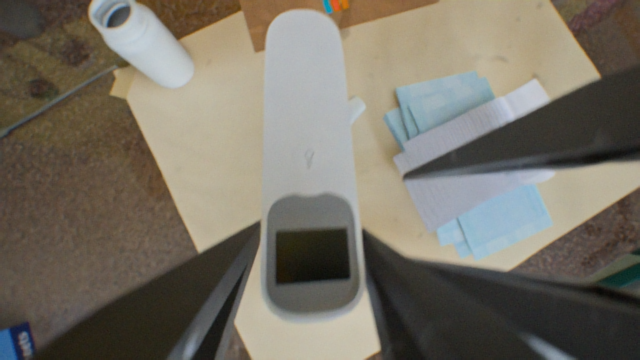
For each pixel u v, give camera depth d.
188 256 0.267
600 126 0.067
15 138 0.275
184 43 0.294
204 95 0.287
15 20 0.290
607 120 0.067
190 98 0.286
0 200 0.267
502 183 0.251
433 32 0.306
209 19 0.299
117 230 0.268
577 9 0.317
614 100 0.066
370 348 0.262
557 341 0.067
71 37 0.290
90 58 0.288
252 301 0.264
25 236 0.264
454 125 0.256
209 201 0.274
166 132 0.281
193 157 0.279
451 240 0.266
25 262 0.261
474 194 0.255
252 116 0.286
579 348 0.064
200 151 0.280
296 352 0.260
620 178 0.293
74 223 0.267
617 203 0.290
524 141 0.076
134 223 0.269
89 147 0.277
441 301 0.065
